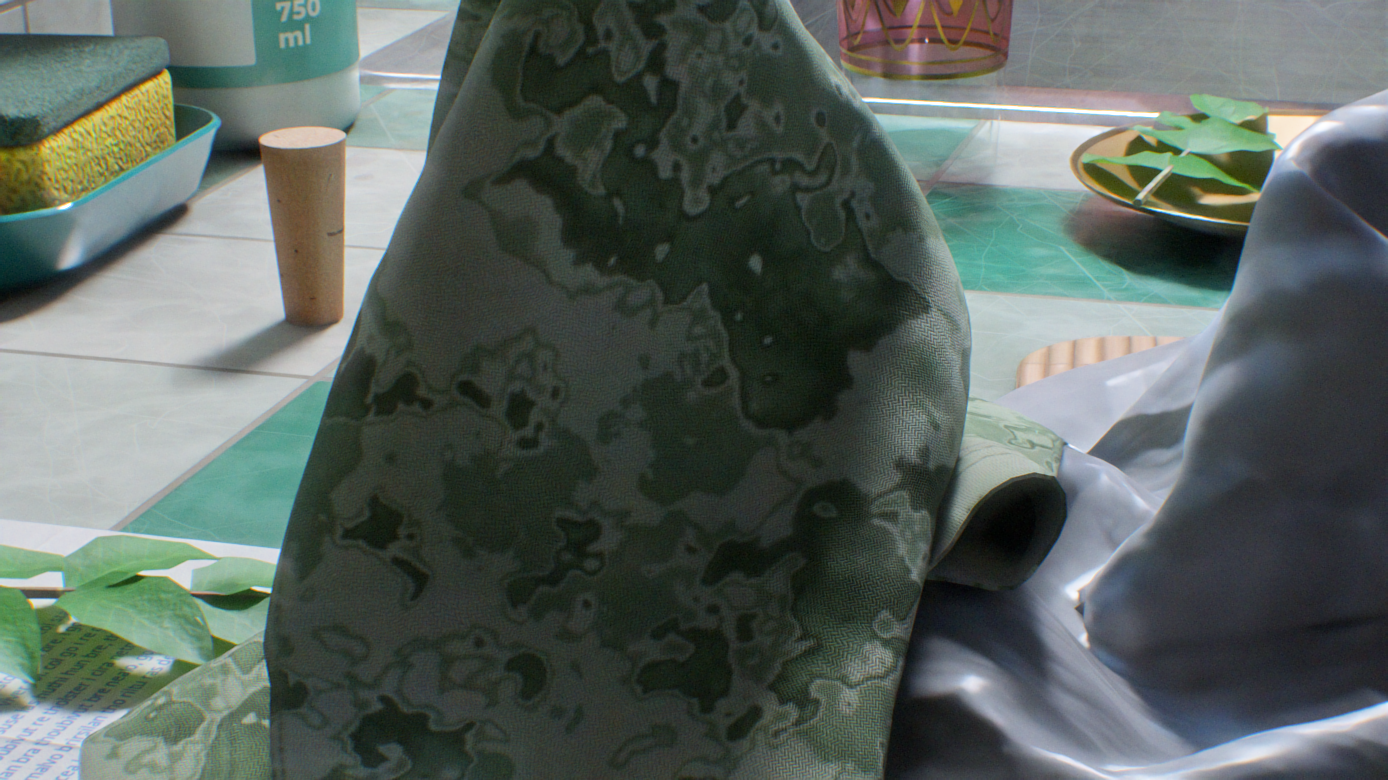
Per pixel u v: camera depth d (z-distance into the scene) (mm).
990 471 404
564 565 389
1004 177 760
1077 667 400
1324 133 429
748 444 399
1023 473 399
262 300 660
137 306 657
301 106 800
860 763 366
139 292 668
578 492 391
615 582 389
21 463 556
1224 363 426
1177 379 508
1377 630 419
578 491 391
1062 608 450
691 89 386
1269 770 357
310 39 796
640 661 383
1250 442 417
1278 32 1184
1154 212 671
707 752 370
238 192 758
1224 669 428
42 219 652
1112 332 626
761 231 401
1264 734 368
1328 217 416
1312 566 417
